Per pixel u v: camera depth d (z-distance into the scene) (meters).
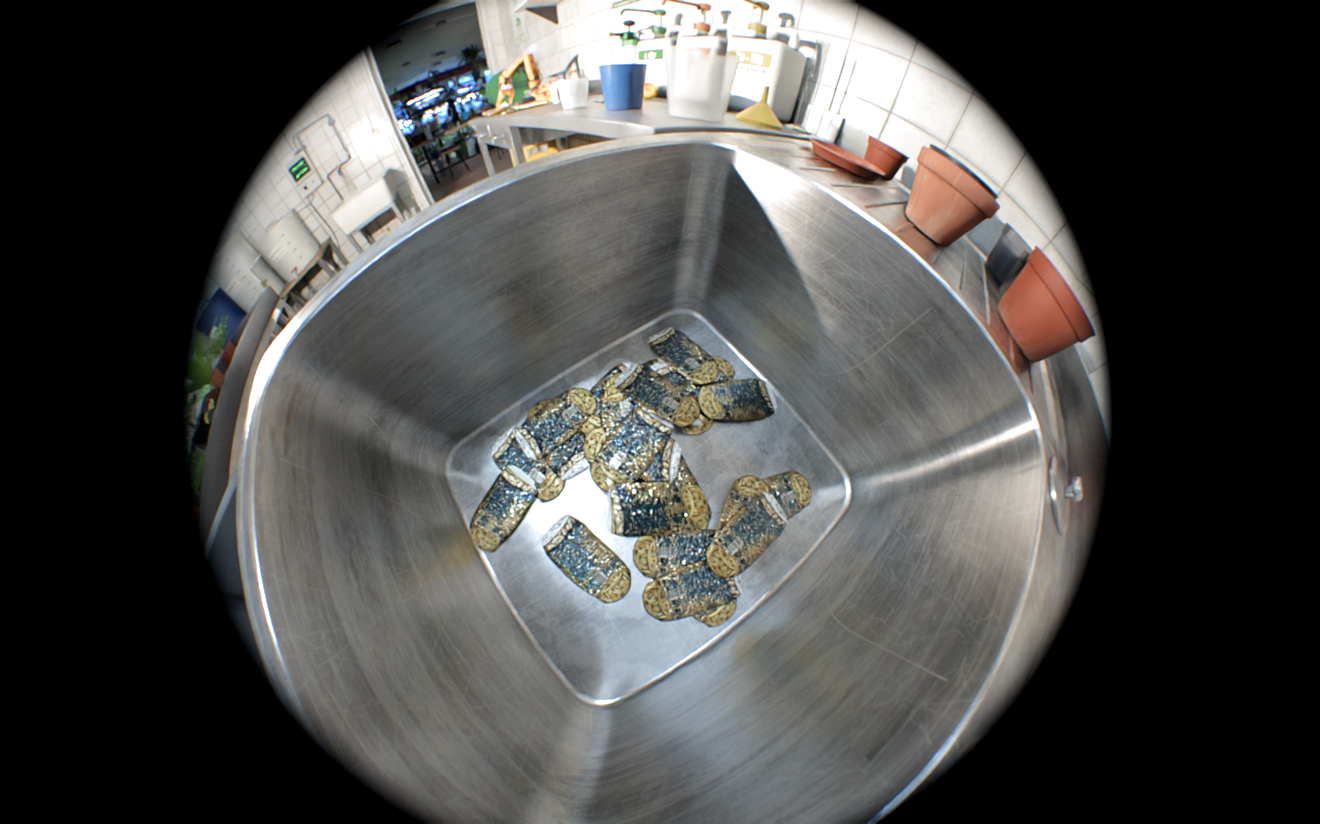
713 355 0.423
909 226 0.176
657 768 0.106
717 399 0.381
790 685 0.134
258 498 0.057
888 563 0.173
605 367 0.412
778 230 0.242
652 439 0.351
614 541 0.316
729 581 0.290
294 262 0.740
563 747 0.139
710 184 0.256
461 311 0.224
